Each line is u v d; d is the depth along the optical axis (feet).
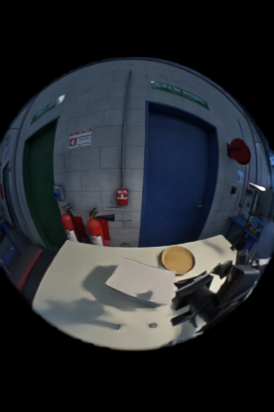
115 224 3.019
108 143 2.095
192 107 1.476
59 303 0.396
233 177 2.455
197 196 3.309
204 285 0.317
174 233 3.957
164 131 2.389
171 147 2.612
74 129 1.786
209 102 1.080
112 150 2.179
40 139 1.922
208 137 2.320
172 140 2.511
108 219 2.329
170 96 1.370
